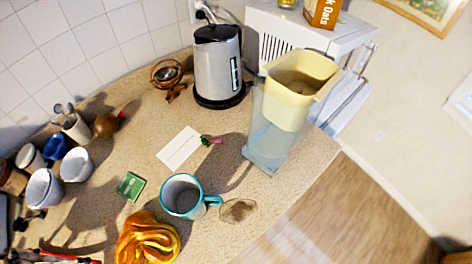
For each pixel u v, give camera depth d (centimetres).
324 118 57.4
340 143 150.0
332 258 97.7
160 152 44.3
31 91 29.7
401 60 75.7
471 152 56.1
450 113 61.6
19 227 24.9
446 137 68.8
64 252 25.5
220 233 33.4
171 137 47.3
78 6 27.8
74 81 39.1
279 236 109.0
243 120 51.7
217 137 47.9
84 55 37.2
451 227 76.9
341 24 46.9
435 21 48.4
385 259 91.8
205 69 44.0
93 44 37.3
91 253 27.1
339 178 135.2
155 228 29.8
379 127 110.5
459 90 52.7
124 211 34.3
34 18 21.2
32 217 26.6
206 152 45.0
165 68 52.1
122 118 50.2
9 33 18.1
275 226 113.3
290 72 35.2
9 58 20.9
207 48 39.2
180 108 53.9
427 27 53.1
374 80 97.3
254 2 65.6
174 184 32.9
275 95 27.1
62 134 39.7
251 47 61.1
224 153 45.0
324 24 40.3
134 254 25.5
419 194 98.8
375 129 114.2
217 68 43.7
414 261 85.8
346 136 141.8
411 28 61.4
